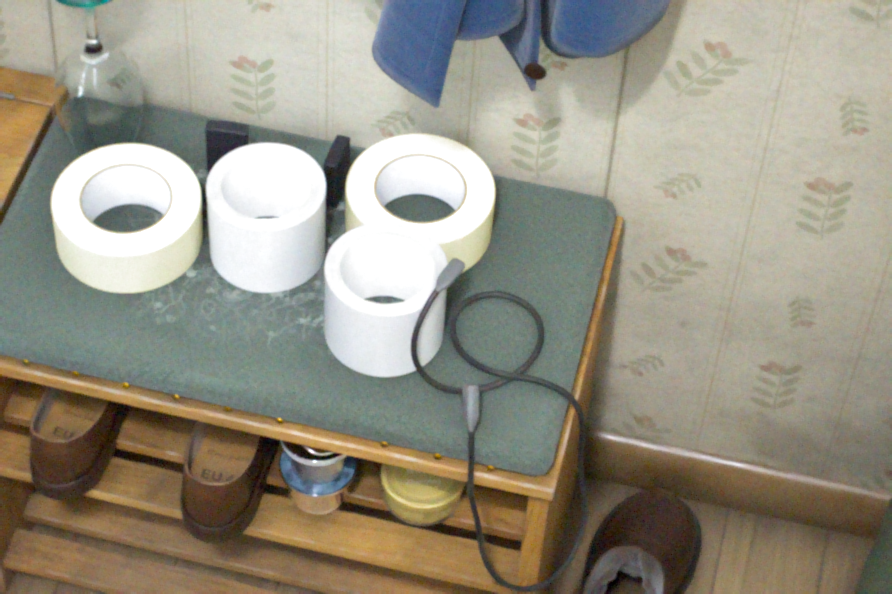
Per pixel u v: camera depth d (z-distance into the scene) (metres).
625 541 2.156
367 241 1.782
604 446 2.234
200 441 1.969
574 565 2.207
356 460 1.947
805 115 1.832
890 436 2.131
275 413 1.779
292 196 1.864
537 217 1.909
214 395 1.782
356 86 1.937
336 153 1.868
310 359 1.796
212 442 1.979
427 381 1.761
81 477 1.945
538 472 1.756
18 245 1.860
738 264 1.994
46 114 1.969
